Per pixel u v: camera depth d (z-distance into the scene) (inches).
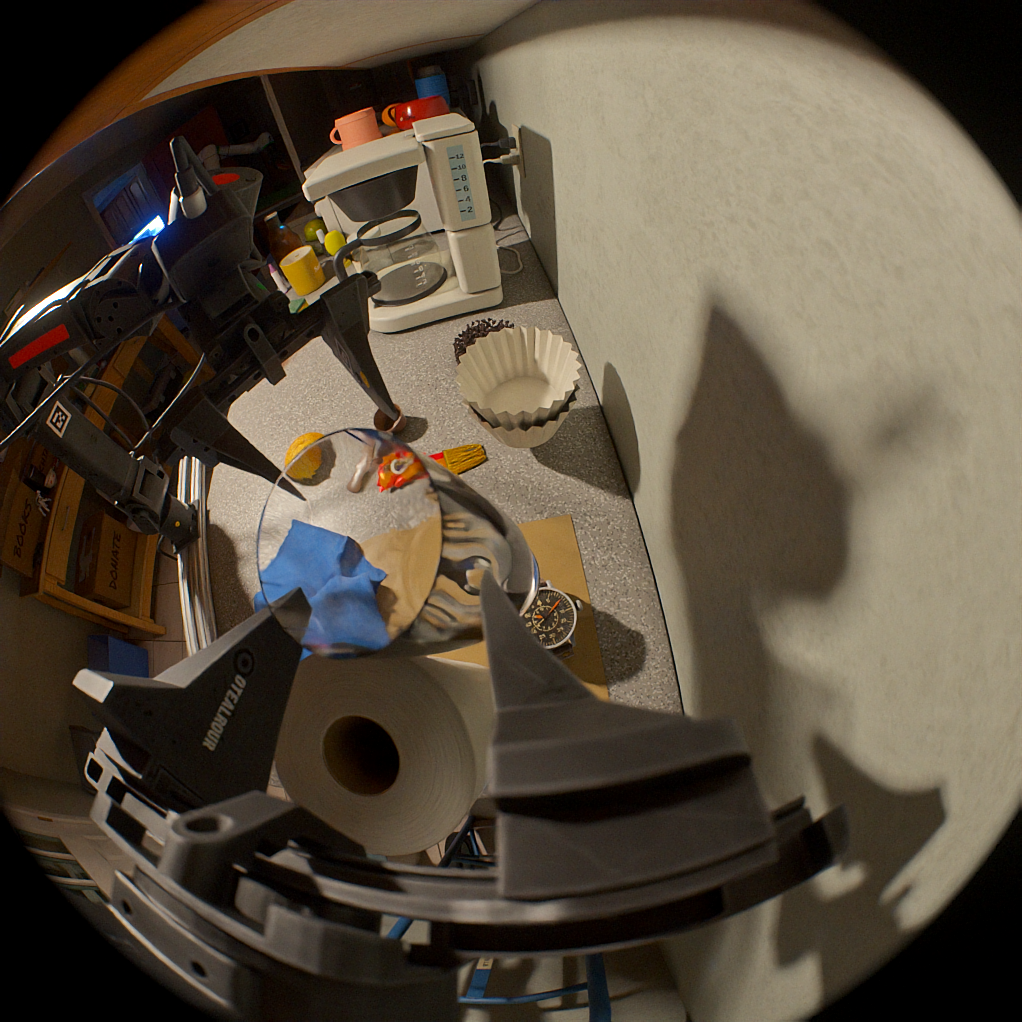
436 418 19.90
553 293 23.38
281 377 7.72
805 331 4.47
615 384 16.08
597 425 18.74
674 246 7.59
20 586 23.35
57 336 4.27
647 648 14.38
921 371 2.37
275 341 7.37
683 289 8.02
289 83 29.98
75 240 25.22
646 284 10.02
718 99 3.11
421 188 24.17
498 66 14.81
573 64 6.63
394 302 22.21
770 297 5.02
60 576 28.12
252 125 72.73
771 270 4.68
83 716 31.74
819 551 5.27
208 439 6.05
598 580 15.74
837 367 4.00
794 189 3.12
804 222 3.35
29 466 26.01
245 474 20.11
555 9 4.28
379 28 5.20
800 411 5.22
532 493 17.62
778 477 6.31
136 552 52.58
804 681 5.67
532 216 23.58
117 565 46.57
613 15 2.91
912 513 2.99
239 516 18.95
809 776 4.88
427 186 24.10
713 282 6.63
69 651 34.70
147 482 13.72
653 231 8.28
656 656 14.20
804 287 4.07
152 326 6.11
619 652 14.46
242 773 2.70
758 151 3.28
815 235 3.28
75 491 33.99
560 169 13.58
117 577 45.91
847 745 3.95
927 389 2.35
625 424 16.01
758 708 7.52
